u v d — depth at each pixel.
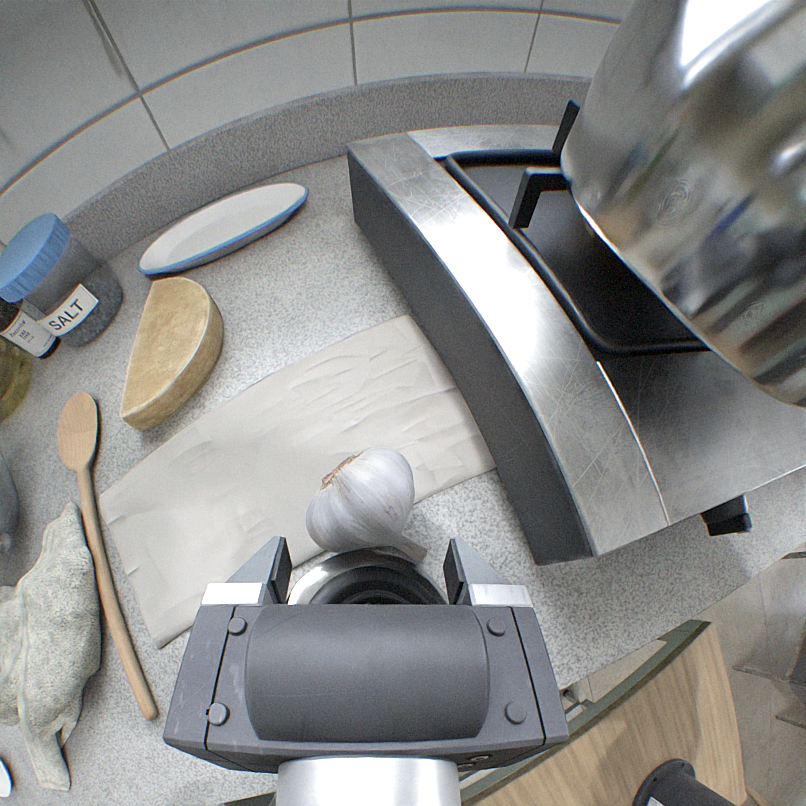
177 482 0.194
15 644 0.176
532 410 0.118
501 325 0.111
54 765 0.194
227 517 0.194
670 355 0.108
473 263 0.109
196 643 0.088
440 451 0.189
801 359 0.051
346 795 0.066
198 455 0.192
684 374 0.109
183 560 0.196
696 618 1.051
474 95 0.121
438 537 0.195
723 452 0.111
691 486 0.113
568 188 0.068
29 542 0.202
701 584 0.191
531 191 0.081
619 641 0.195
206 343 0.169
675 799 0.294
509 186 0.106
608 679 1.075
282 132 0.134
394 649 0.072
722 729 0.341
